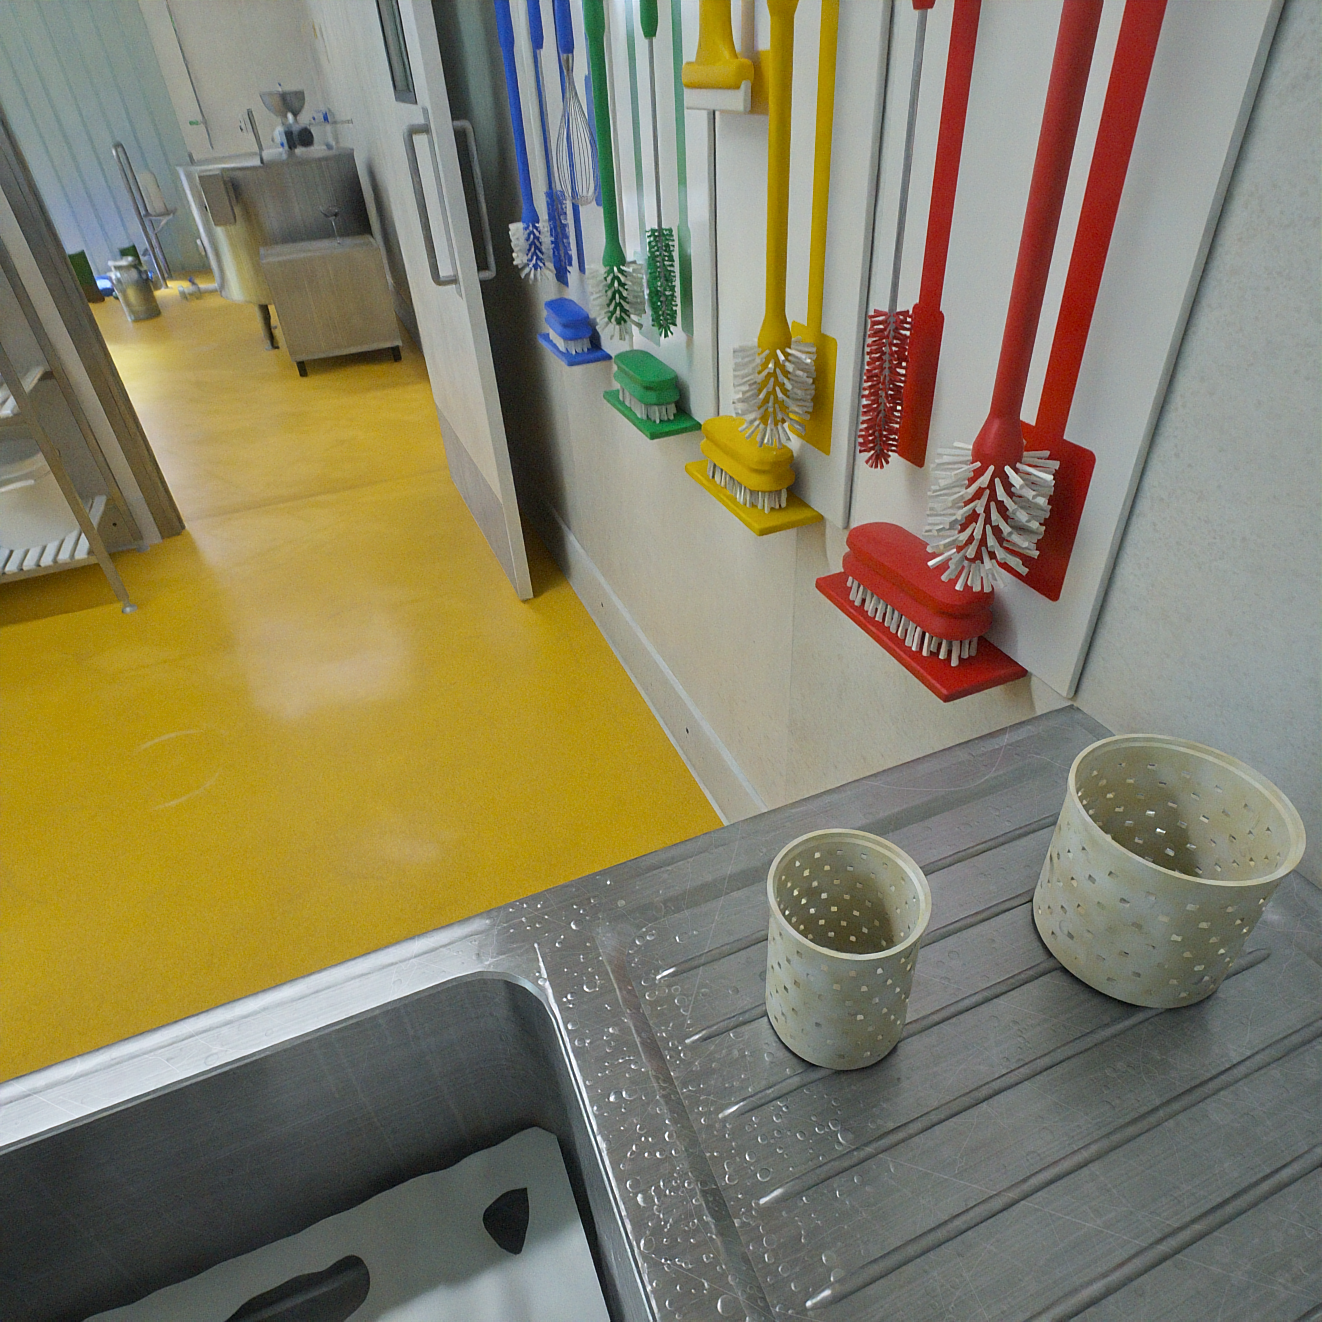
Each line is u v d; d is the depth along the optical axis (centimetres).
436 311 252.0
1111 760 50.0
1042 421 69.9
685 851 57.8
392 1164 57.7
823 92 85.1
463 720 212.6
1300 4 46.4
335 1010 49.7
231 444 383.7
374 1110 54.1
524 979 50.7
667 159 122.7
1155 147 54.8
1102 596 69.9
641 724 207.5
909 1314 36.8
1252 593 58.1
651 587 192.8
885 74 77.6
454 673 229.3
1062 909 48.6
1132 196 57.2
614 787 190.2
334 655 239.7
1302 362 51.2
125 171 698.3
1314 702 56.1
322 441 380.3
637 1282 38.1
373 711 217.7
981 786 61.7
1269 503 55.3
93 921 167.7
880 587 85.4
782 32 79.2
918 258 78.6
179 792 196.9
